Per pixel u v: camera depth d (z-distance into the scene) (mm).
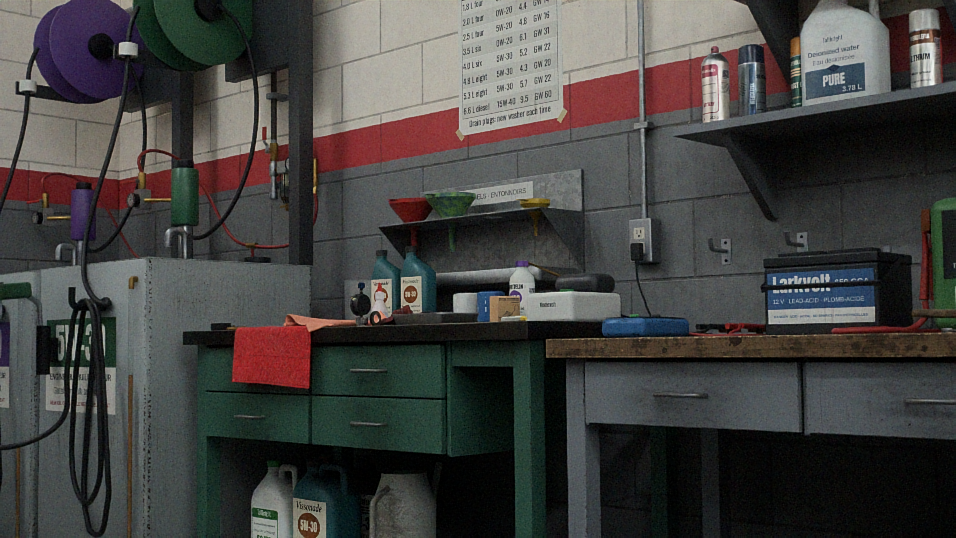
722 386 2161
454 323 2625
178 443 3470
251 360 3139
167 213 4749
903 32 2612
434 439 2689
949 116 2526
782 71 2765
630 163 3127
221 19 3994
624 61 3154
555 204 3290
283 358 3045
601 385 2358
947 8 2435
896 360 2325
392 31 3823
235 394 3250
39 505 3843
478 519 3468
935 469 2524
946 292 2103
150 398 3411
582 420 2402
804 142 2772
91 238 4551
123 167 5011
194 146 4627
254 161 4338
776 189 2813
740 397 2134
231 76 4165
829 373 2014
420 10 3732
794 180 2786
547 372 2937
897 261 2403
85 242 3702
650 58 3095
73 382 3618
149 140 4870
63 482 3734
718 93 2718
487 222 3445
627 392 2312
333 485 3224
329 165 4026
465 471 3513
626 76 3148
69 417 3723
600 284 2828
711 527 2765
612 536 3121
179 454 3471
